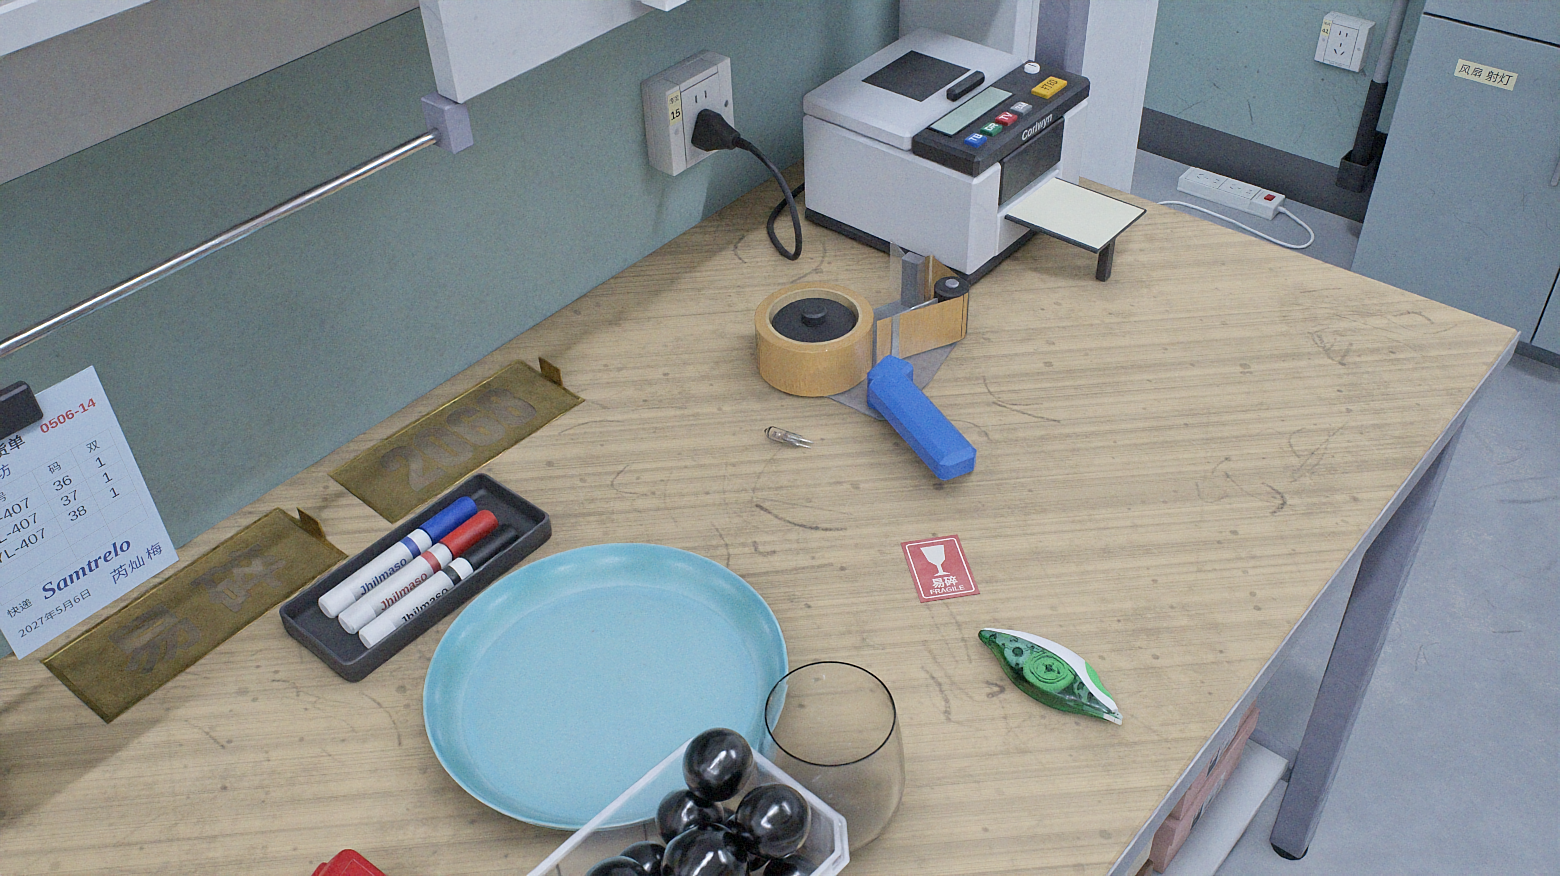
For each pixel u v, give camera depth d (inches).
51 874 34.35
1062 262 52.79
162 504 42.01
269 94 39.18
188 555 42.55
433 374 48.35
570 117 48.39
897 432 45.71
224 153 38.86
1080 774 35.45
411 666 38.92
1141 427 45.47
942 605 39.92
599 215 51.52
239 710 37.97
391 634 38.70
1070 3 51.97
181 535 43.00
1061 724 36.64
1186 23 112.26
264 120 39.39
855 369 46.95
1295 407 45.95
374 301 45.05
